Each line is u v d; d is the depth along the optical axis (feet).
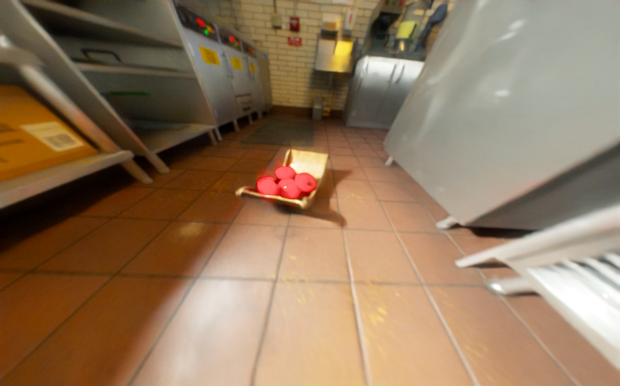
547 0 1.099
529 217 1.384
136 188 2.164
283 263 1.429
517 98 1.206
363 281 1.357
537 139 1.075
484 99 1.442
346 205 2.205
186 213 1.849
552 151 1.002
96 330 0.974
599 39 0.875
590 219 0.852
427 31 5.402
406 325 1.114
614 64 0.822
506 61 1.303
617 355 0.706
